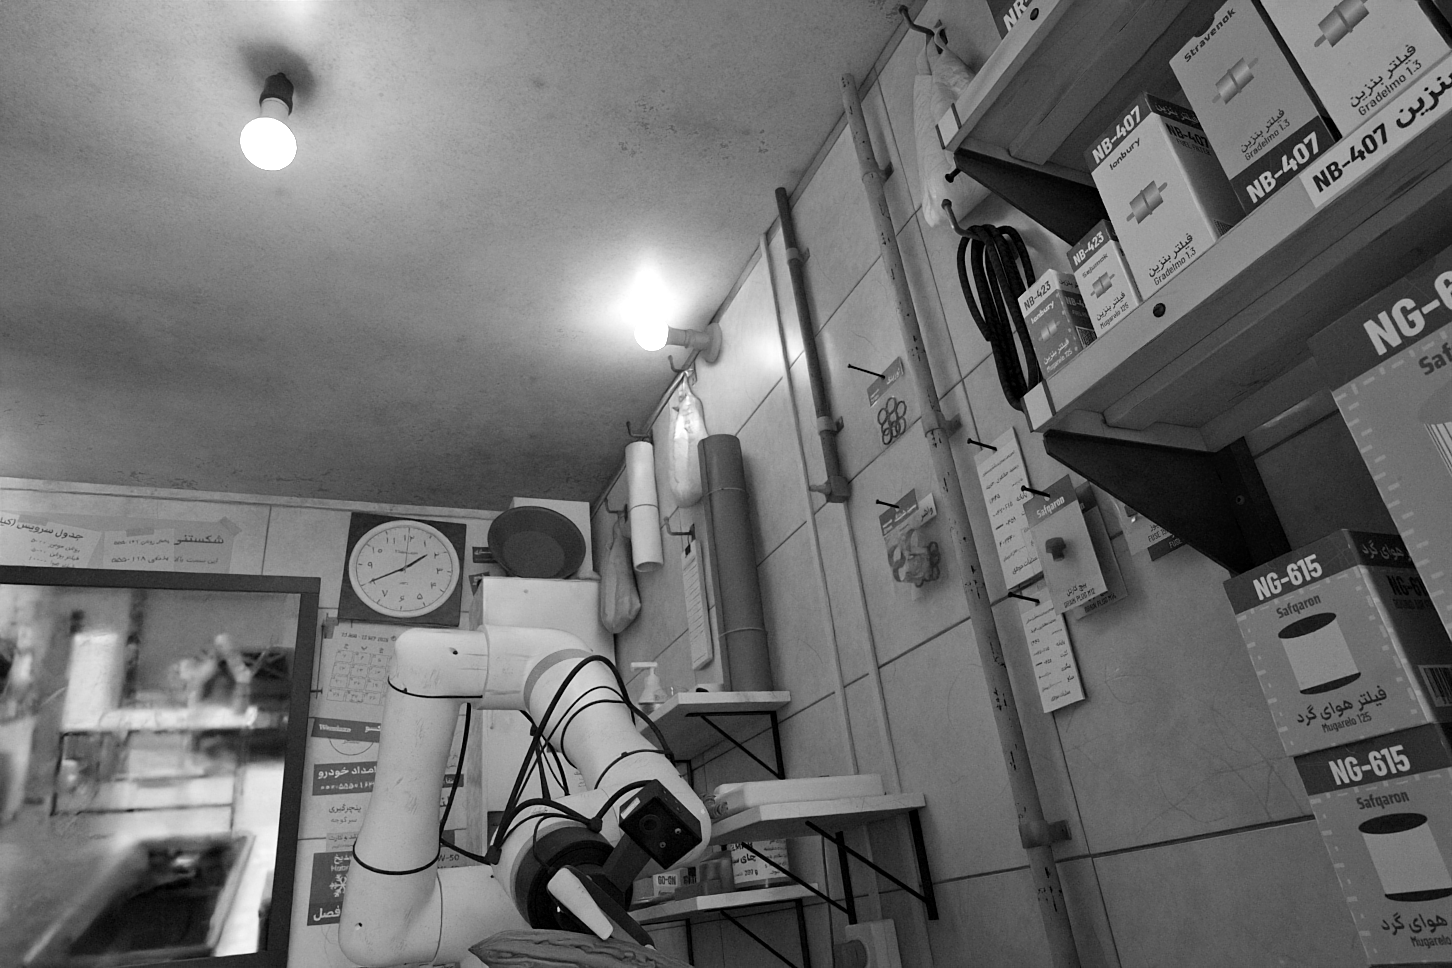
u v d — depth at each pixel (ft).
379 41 4.249
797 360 5.230
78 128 4.445
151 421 6.767
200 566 7.485
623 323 6.443
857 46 4.615
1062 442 2.336
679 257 5.893
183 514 7.630
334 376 6.562
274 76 4.237
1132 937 2.776
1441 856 1.437
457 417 7.261
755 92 4.796
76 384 6.254
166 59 4.182
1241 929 2.453
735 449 5.633
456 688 4.133
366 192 5.064
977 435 3.699
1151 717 2.790
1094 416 2.439
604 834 3.055
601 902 2.516
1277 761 2.405
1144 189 2.066
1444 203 1.742
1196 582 2.689
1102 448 2.394
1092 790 2.974
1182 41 2.620
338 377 6.579
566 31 4.332
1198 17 2.551
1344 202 1.637
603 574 7.622
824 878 4.453
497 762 7.001
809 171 5.305
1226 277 1.822
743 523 5.390
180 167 4.740
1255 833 2.444
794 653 4.948
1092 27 2.541
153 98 4.355
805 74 4.732
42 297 5.457
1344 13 1.659
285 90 4.234
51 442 6.843
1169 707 2.734
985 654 3.326
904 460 4.155
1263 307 2.034
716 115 4.901
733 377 6.063
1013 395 3.326
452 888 4.407
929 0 4.291
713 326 6.360
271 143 4.027
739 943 5.237
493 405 7.172
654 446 7.447
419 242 5.468
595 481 8.547
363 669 7.632
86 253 5.188
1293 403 2.361
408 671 4.053
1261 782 2.440
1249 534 2.451
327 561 7.948
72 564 7.094
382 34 4.219
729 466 5.541
